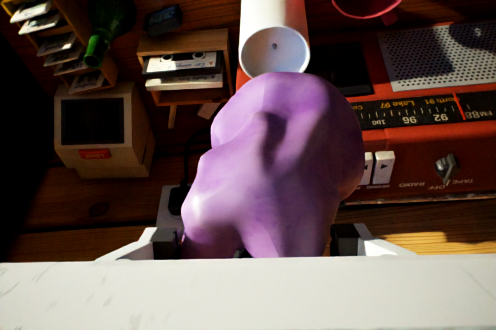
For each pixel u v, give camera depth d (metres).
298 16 0.424
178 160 0.720
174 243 0.173
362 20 0.524
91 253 0.632
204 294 0.114
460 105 0.426
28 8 0.484
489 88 0.435
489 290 0.112
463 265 0.125
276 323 0.102
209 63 0.509
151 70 0.514
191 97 0.591
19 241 0.670
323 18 0.523
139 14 0.522
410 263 0.127
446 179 0.438
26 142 0.705
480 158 0.434
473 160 0.437
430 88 0.446
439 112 0.424
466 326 0.099
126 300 0.113
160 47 0.523
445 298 0.109
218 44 0.515
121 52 0.569
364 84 0.462
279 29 0.424
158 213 0.617
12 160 0.668
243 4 0.465
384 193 0.488
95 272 0.127
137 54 0.523
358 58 0.498
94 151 0.588
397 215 0.585
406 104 0.437
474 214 0.566
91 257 0.628
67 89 0.603
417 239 0.558
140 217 0.662
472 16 0.518
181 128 0.688
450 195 0.465
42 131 0.751
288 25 0.403
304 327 0.100
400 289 0.114
